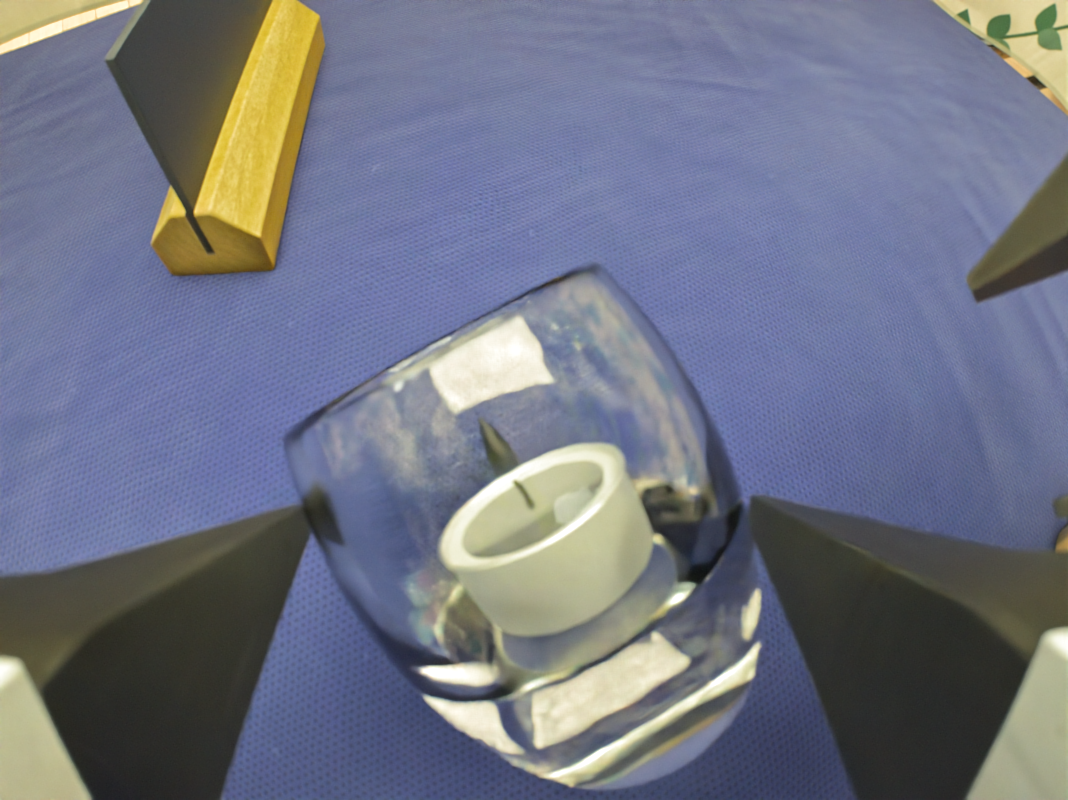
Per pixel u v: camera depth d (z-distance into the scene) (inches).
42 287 7.78
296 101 8.95
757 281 8.89
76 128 9.40
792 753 5.90
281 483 6.86
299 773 5.45
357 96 10.09
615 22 11.96
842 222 9.73
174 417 7.09
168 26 5.77
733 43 12.09
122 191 8.73
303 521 3.70
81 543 6.23
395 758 5.63
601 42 11.51
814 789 5.72
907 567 2.14
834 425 7.87
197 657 2.27
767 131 10.67
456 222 8.88
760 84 11.42
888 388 8.24
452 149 9.61
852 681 2.42
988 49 14.44
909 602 2.05
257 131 8.00
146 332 7.60
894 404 8.12
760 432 7.72
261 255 7.85
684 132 10.36
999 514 7.45
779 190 9.91
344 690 5.90
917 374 8.41
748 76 11.51
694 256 8.99
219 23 7.20
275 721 5.66
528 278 8.51
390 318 8.02
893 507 7.38
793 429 7.78
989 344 8.87
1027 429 8.17
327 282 8.20
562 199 9.28
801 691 6.24
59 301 7.70
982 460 7.83
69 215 8.44
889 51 13.10
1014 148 11.92
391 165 9.33
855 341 8.57
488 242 8.75
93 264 8.04
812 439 7.74
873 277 9.22
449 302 8.21
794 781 5.76
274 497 6.77
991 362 8.70
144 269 8.06
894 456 7.73
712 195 9.66
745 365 8.18
